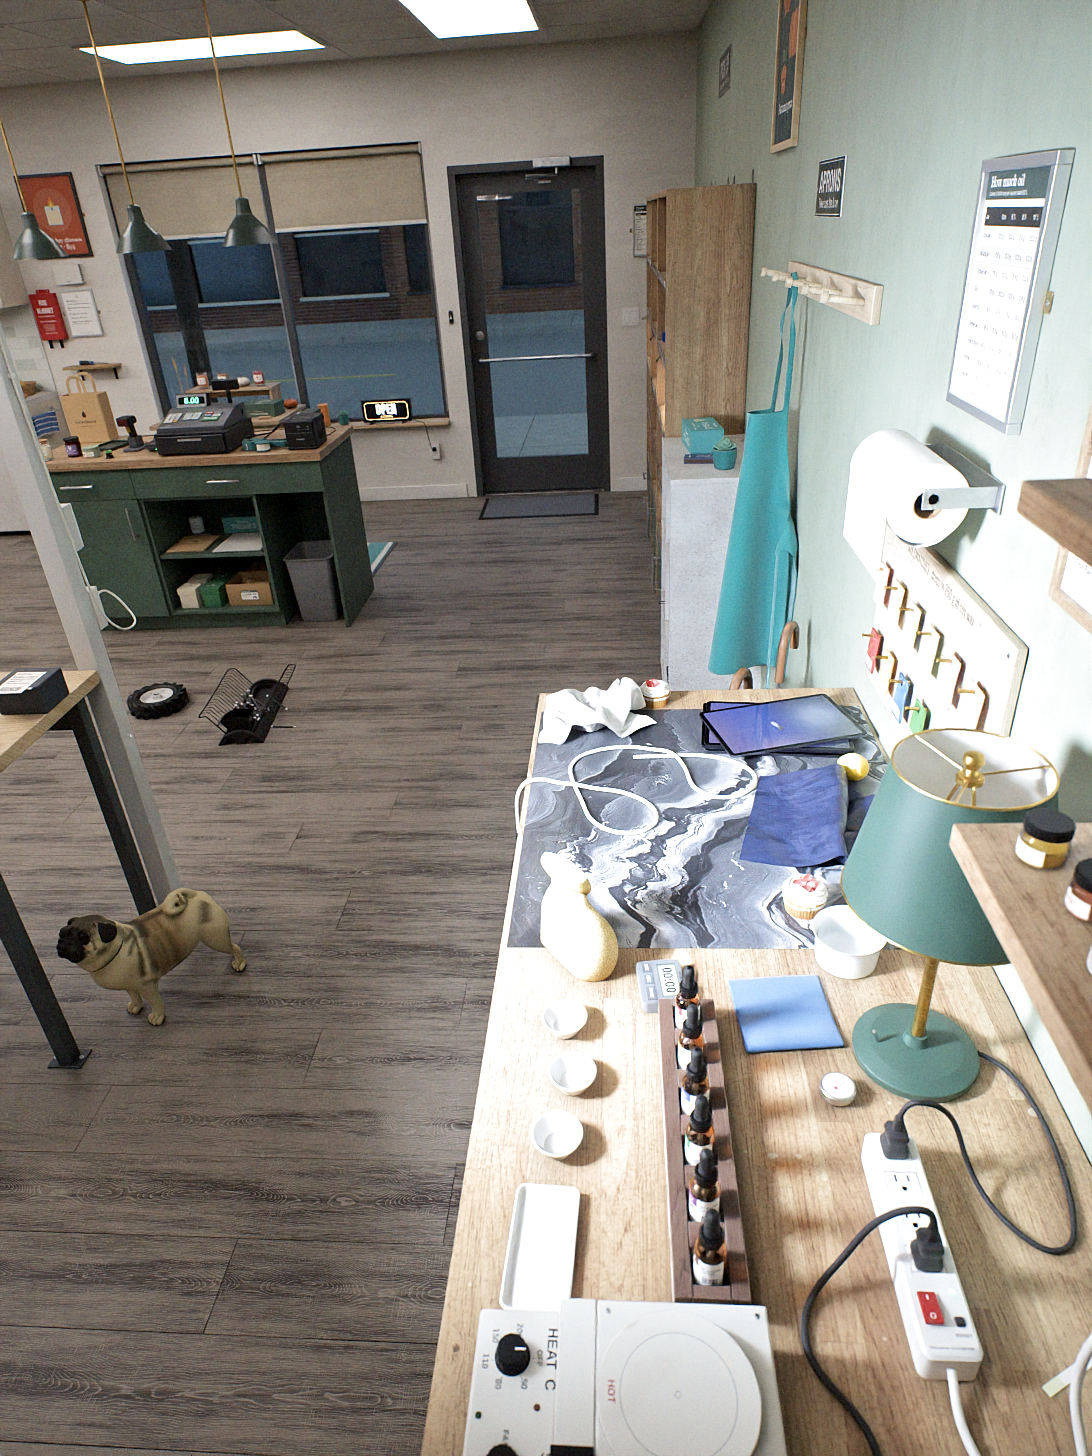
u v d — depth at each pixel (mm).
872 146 1803
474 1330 891
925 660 1432
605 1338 811
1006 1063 1127
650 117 5710
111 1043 2417
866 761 1661
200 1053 2370
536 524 6258
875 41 1771
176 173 6093
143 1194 2029
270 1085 2269
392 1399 1647
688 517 3095
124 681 4404
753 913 1389
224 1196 2014
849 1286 907
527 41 5481
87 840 3247
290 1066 2317
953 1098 1083
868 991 1241
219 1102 2233
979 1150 1027
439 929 2733
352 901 2870
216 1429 1621
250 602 4867
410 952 2654
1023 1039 1157
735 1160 1034
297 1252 1894
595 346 6481
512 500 6789
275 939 2736
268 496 4684
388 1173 2040
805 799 1610
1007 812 869
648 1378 764
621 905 1422
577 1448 738
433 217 6064
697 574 3193
